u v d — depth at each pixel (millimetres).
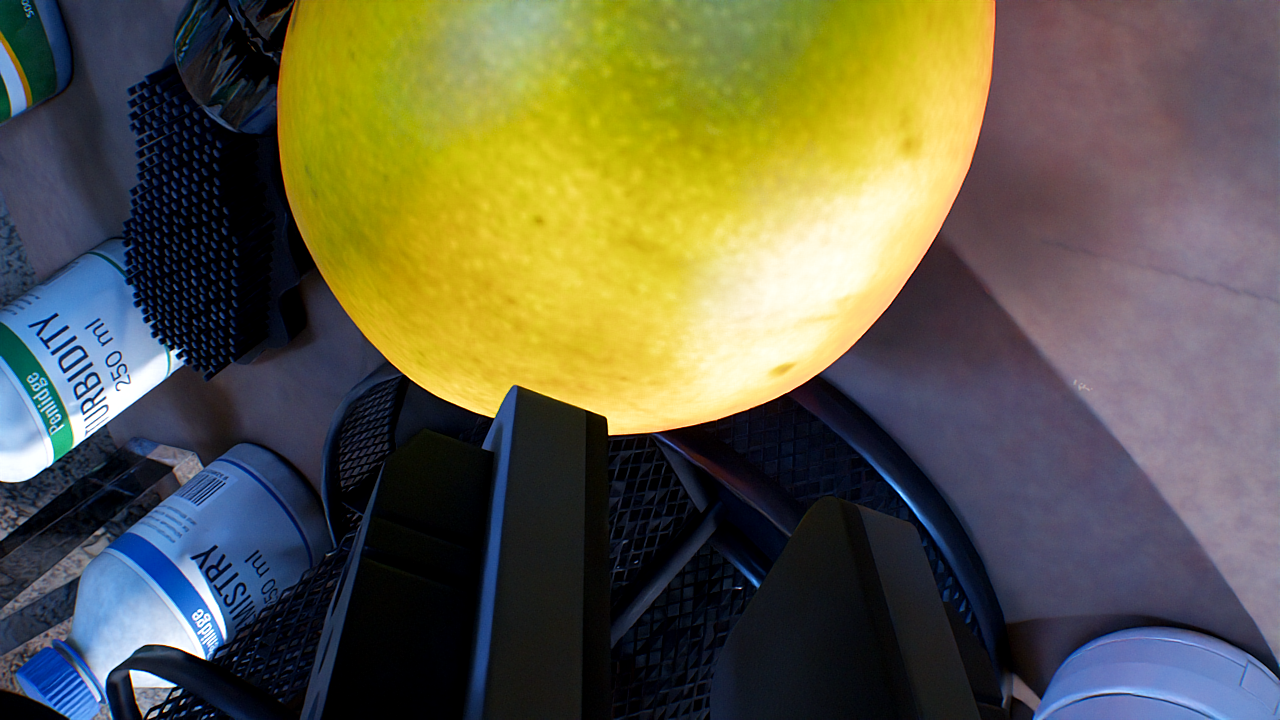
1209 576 268
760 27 155
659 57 156
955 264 267
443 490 79
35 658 435
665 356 183
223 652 1352
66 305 449
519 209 169
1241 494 252
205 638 461
